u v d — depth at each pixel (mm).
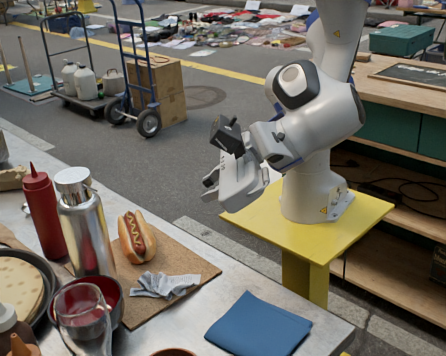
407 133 1571
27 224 1096
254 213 1327
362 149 2196
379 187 1880
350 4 895
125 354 746
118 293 810
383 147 1658
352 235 1208
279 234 1234
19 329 614
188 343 758
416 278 1987
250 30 6767
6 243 1023
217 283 878
